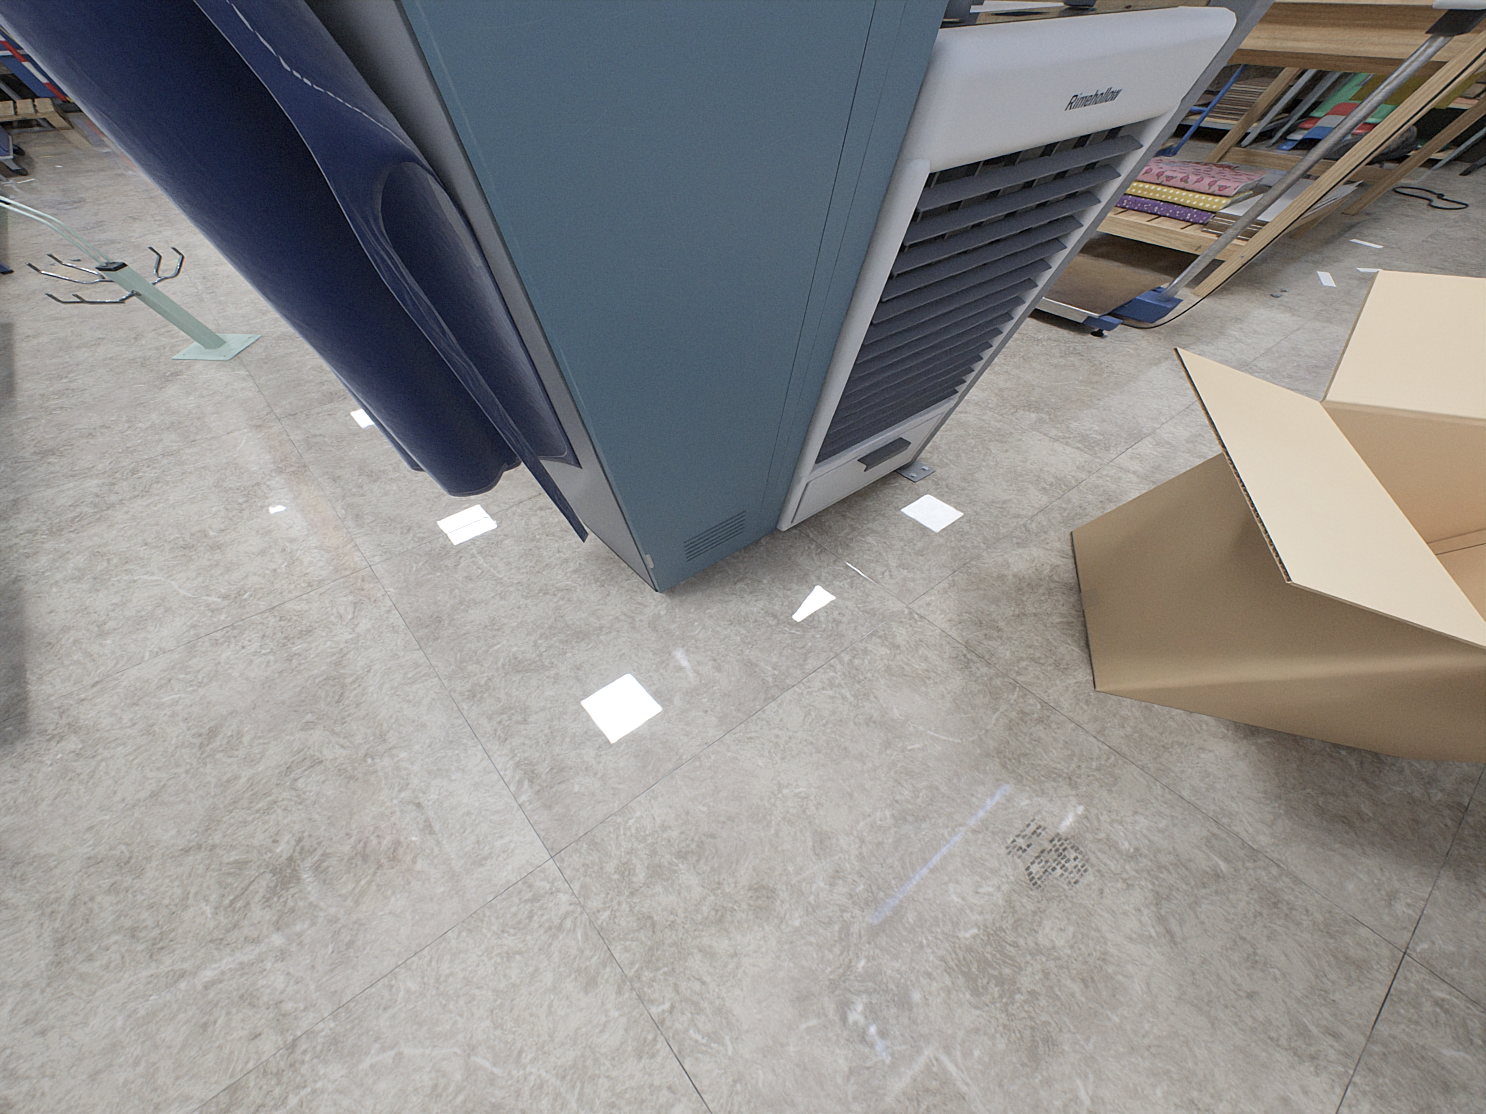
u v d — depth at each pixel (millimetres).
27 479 1104
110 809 669
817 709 750
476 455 451
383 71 191
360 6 168
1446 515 691
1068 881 607
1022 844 634
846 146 278
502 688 776
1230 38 403
